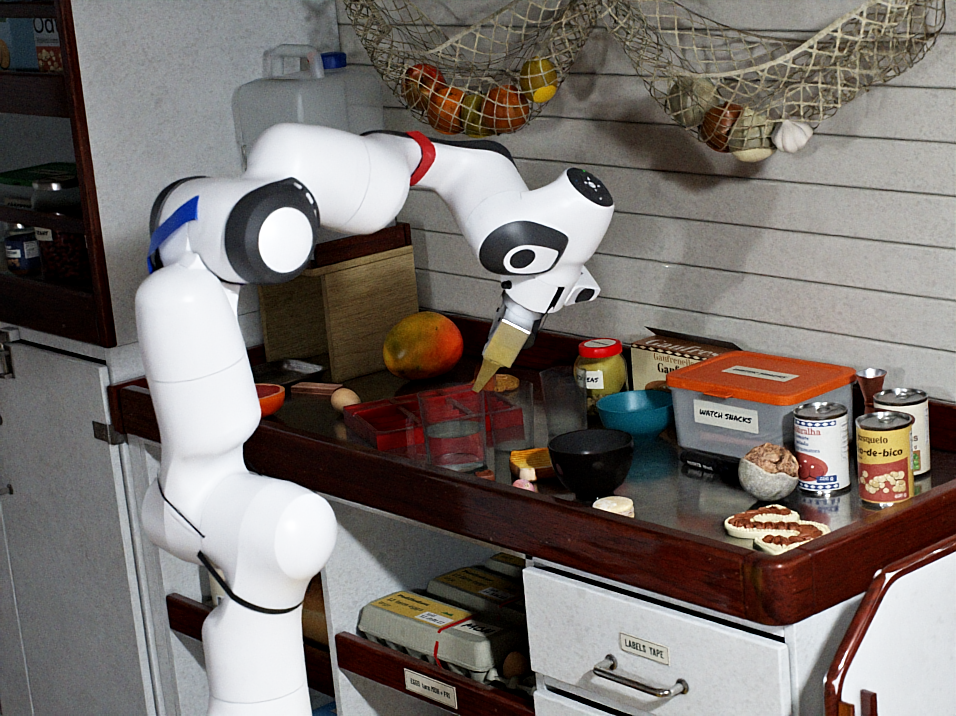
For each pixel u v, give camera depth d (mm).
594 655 2733
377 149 2289
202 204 2173
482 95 3195
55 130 4479
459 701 3025
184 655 3684
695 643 2576
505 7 3069
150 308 2149
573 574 2852
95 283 3545
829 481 2783
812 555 2467
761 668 2496
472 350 3692
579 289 2574
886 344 2981
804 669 2488
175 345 2150
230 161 3683
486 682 3063
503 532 2809
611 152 3325
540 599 2794
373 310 3629
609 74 3293
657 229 3285
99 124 3499
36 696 4077
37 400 3777
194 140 3628
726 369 3031
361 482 3042
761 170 3088
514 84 3336
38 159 4461
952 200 2832
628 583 2637
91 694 3886
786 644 2476
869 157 2925
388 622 3196
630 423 3068
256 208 2124
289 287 3749
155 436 3478
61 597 3889
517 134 3489
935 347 2913
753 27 3035
